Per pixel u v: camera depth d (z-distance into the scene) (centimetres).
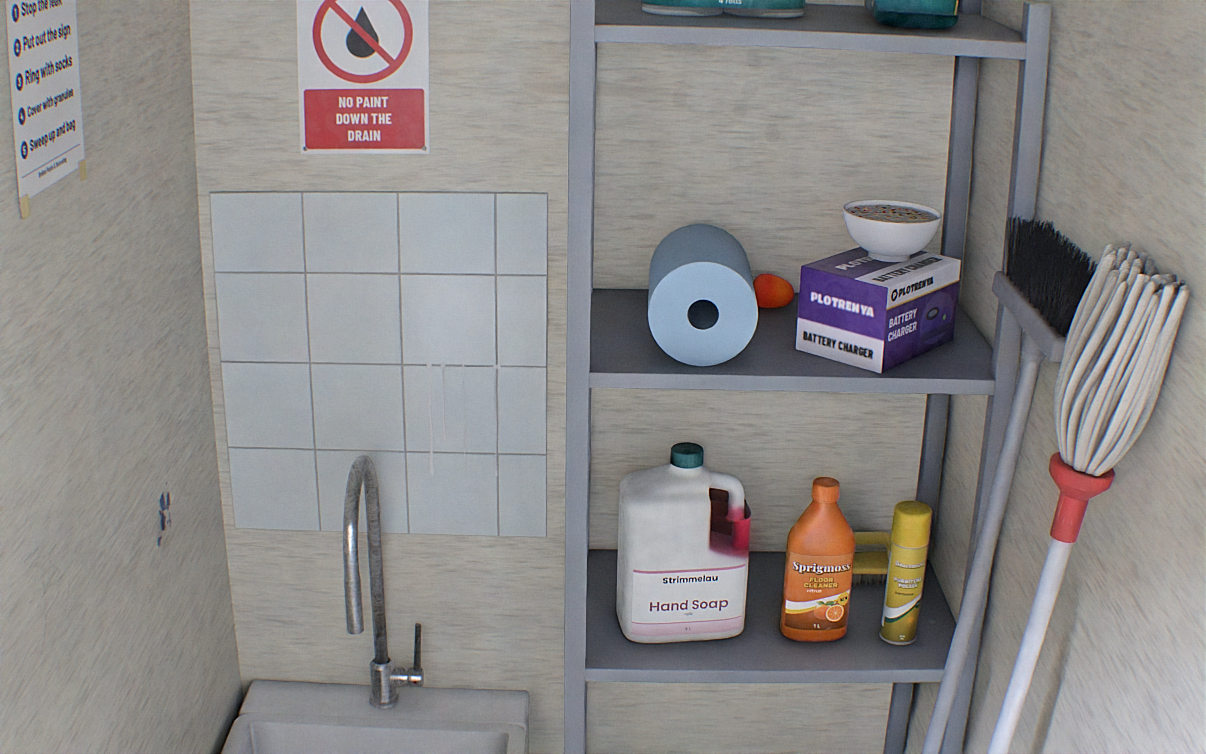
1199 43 125.7
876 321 186.4
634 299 217.2
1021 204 178.1
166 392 204.2
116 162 178.6
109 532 179.2
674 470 205.4
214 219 218.6
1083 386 135.1
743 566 207.2
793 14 184.3
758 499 235.0
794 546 205.4
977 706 203.8
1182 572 129.8
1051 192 174.4
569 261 181.5
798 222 218.6
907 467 232.8
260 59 210.3
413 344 225.5
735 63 210.1
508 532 236.9
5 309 144.2
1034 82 172.5
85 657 169.2
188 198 212.7
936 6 176.5
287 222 218.7
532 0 207.1
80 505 168.3
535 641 244.9
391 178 216.8
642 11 187.3
